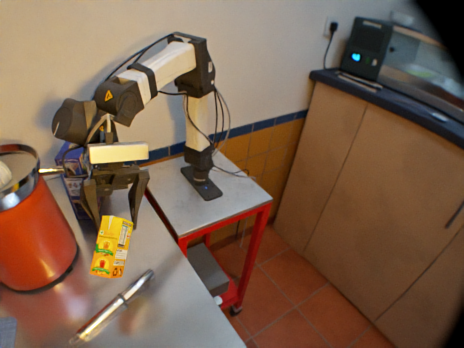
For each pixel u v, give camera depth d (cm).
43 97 72.5
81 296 53.9
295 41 107.0
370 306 131.7
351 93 106.3
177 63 54.6
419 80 92.0
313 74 119.5
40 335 47.1
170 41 57.9
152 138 99.8
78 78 74.6
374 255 122.0
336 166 127.3
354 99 107.9
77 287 55.5
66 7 62.4
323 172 135.6
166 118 97.9
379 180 109.4
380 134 102.7
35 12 59.4
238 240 181.5
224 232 167.1
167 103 94.5
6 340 45.6
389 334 124.1
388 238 112.9
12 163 49.9
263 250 175.0
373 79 109.2
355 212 125.3
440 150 83.4
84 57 72.1
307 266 165.1
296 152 147.7
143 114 92.2
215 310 52.1
